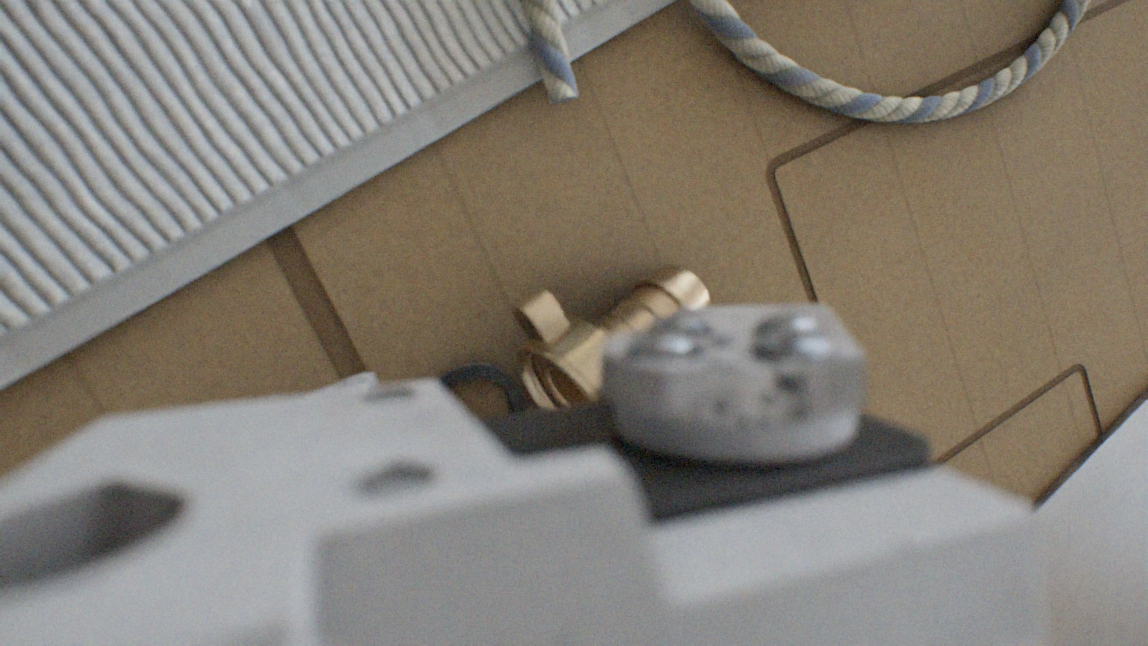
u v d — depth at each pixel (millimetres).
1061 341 218
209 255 127
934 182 195
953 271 200
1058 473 222
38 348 119
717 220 170
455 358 149
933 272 197
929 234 196
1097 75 215
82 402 125
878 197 188
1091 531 226
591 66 155
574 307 158
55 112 118
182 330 130
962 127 197
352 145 135
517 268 153
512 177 151
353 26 134
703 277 170
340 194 137
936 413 202
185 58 124
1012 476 215
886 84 186
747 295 175
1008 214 206
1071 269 218
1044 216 212
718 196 170
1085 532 225
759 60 164
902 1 186
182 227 126
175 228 125
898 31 186
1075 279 219
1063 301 217
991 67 199
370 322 142
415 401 52
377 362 143
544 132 153
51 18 117
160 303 128
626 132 160
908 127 190
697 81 165
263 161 130
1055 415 220
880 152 187
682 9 163
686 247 168
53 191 118
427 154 144
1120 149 222
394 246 143
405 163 142
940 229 197
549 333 132
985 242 204
